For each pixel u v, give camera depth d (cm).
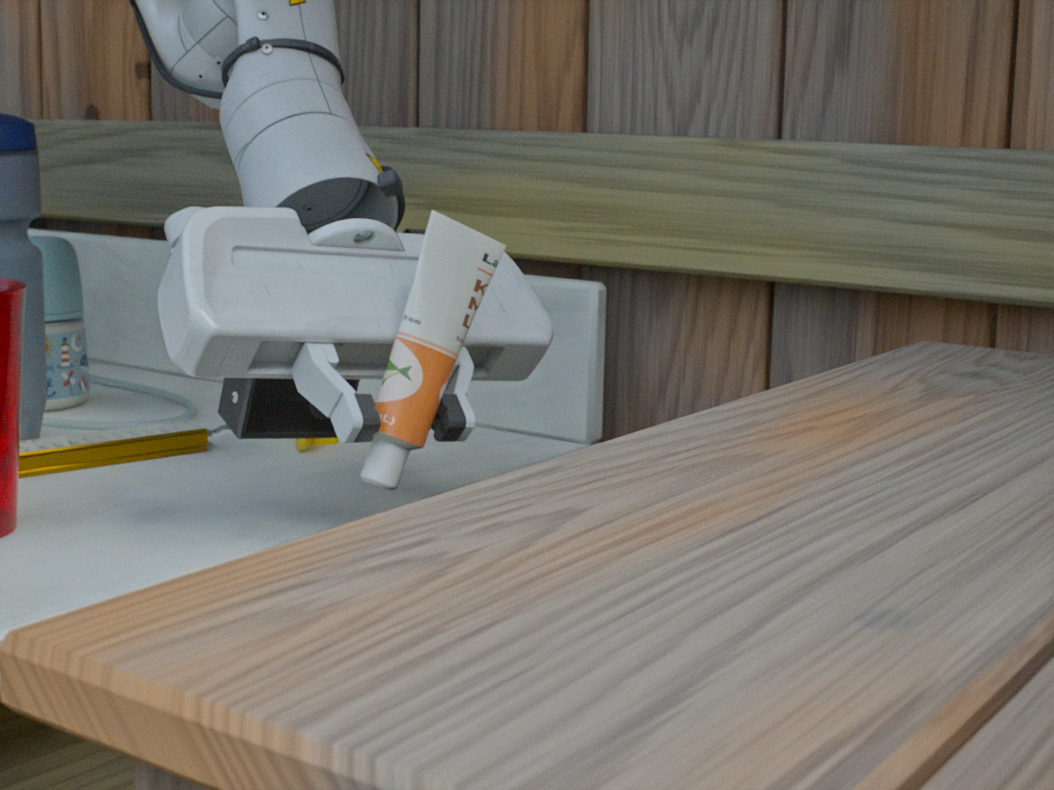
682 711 33.7
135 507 85.5
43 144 134.8
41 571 73.6
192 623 38.8
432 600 41.0
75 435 96.1
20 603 68.8
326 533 47.1
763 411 67.3
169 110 129.9
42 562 75.0
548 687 35.0
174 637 37.7
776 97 97.2
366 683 35.0
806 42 95.2
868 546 46.7
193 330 68.0
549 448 102.1
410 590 41.8
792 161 93.1
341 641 37.7
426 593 41.5
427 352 70.8
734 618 39.9
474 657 36.8
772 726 32.9
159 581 72.6
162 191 126.6
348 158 76.8
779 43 96.6
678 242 98.7
